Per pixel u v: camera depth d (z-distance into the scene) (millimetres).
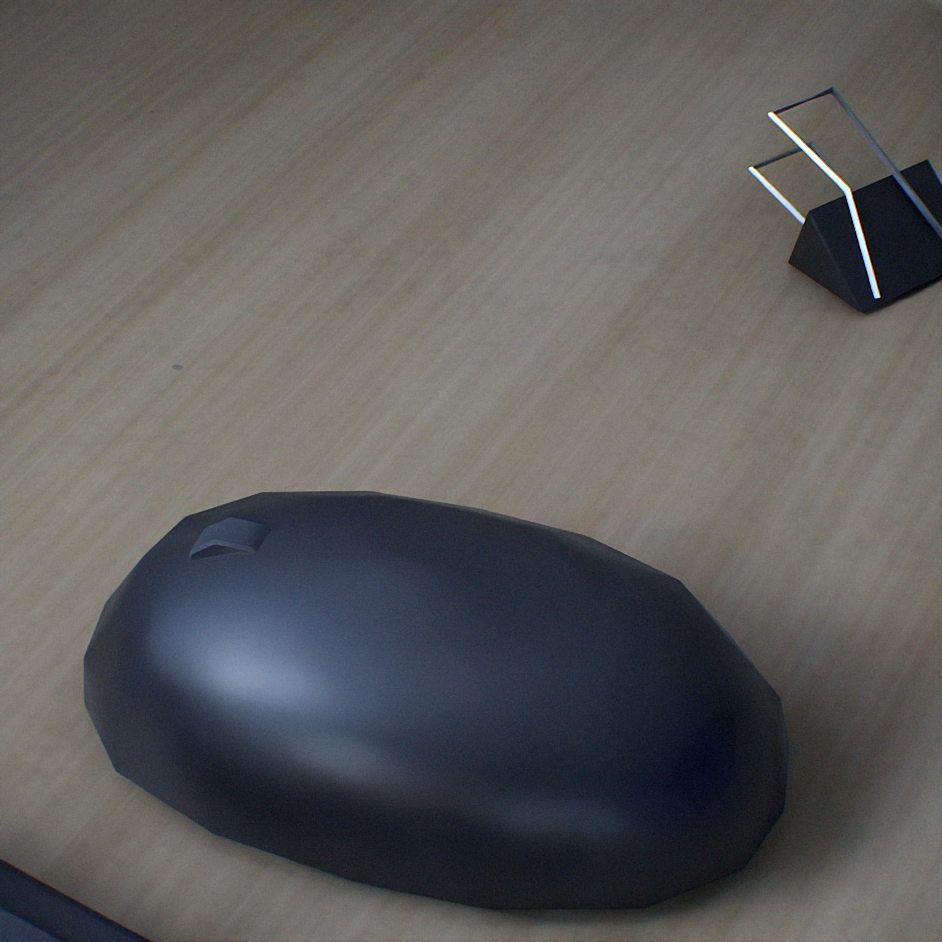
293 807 302
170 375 405
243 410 396
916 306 410
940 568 354
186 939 303
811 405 388
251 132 472
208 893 310
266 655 303
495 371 401
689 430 385
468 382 399
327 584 306
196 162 464
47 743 334
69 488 382
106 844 318
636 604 305
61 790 326
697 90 476
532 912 304
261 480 380
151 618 315
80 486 382
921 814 313
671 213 438
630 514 368
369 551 309
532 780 291
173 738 310
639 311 413
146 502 378
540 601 302
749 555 359
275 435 390
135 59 502
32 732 336
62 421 397
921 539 359
